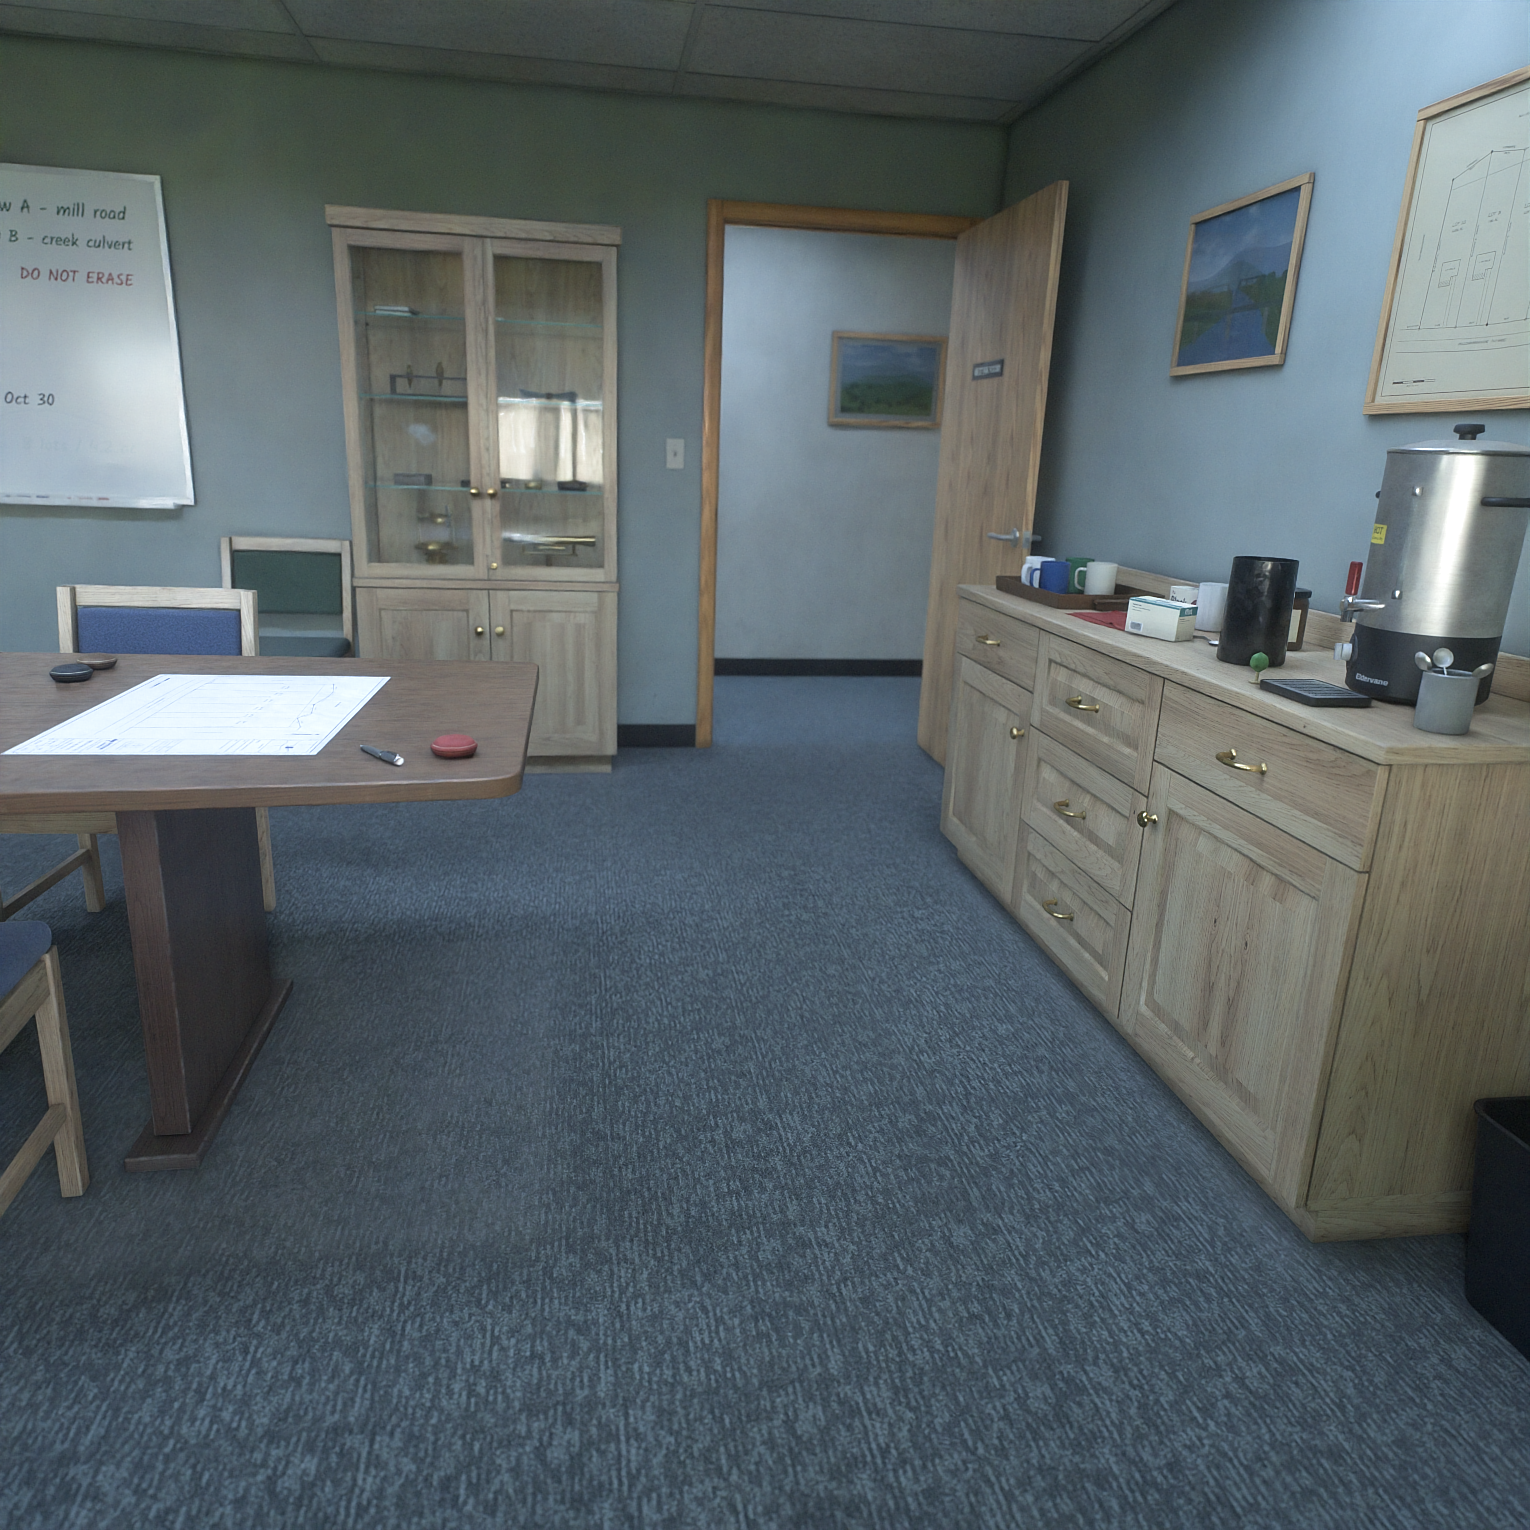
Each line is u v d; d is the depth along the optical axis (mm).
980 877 3339
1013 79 3736
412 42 3605
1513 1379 1588
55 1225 1781
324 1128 2045
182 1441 1413
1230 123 2810
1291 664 2180
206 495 4160
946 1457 1425
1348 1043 1717
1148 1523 1350
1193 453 2977
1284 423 2597
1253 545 2716
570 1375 1527
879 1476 1395
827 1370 1550
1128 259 3323
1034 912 2796
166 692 2130
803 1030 2447
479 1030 2399
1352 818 1648
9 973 1604
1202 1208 1916
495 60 3739
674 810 3887
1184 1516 1361
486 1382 1511
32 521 4097
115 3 3397
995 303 3914
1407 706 1830
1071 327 3705
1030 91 3851
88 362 3972
